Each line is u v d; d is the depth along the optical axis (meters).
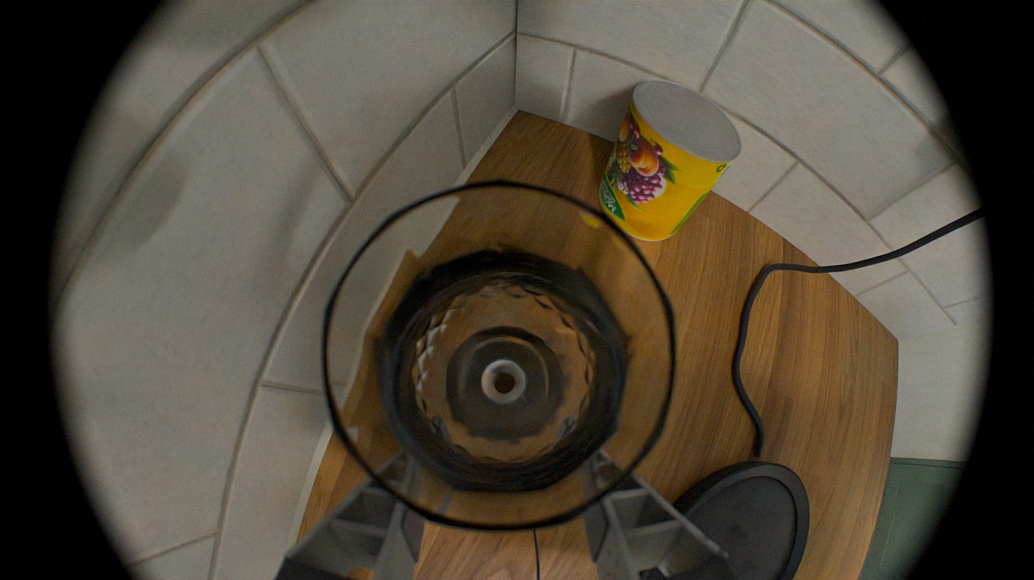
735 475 0.174
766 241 0.254
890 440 0.192
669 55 0.165
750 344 0.224
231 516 0.101
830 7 0.068
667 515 0.070
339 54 0.084
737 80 0.153
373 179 0.153
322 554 0.056
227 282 0.086
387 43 0.103
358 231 0.161
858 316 0.237
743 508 0.171
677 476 0.195
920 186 0.102
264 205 0.091
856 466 0.187
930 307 0.160
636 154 0.179
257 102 0.065
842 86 0.100
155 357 0.057
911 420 0.350
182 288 0.065
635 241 0.245
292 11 0.053
